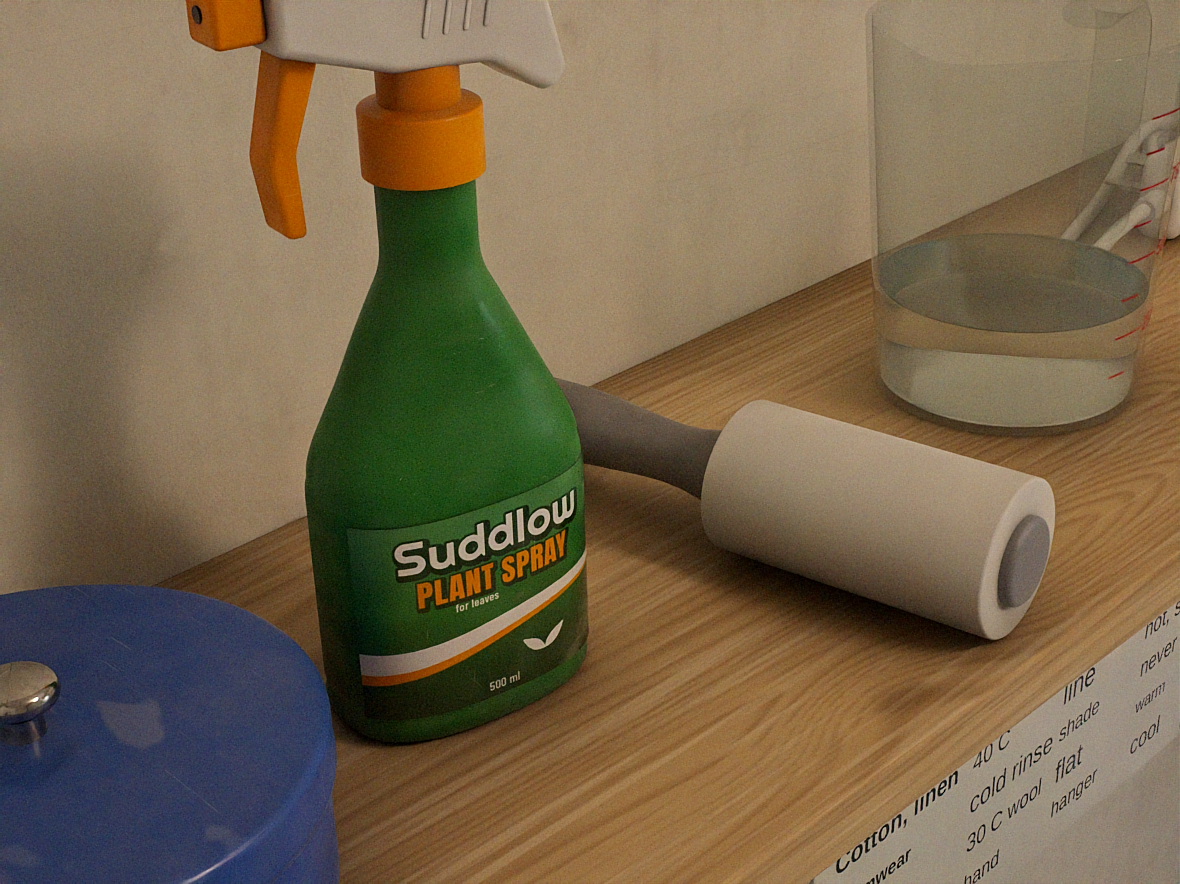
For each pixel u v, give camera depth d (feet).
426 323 1.640
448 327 1.645
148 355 1.983
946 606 1.874
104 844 1.404
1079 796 4.039
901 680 1.865
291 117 1.520
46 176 1.831
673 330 2.588
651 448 2.105
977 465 1.901
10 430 1.892
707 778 1.736
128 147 1.886
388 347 1.649
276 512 2.179
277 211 1.553
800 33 2.581
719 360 2.547
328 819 1.562
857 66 2.696
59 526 1.971
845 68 2.677
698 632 1.954
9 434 1.893
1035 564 1.902
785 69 2.583
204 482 2.089
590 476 2.265
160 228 1.943
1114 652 3.933
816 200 2.727
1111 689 3.982
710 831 1.668
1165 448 2.281
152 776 1.473
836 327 2.631
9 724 1.504
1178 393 2.412
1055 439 2.311
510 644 1.786
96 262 1.902
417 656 1.739
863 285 2.762
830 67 2.652
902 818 3.493
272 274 2.065
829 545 1.931
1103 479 2.217
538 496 1.740
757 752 1.769
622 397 2.455
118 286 1.929
